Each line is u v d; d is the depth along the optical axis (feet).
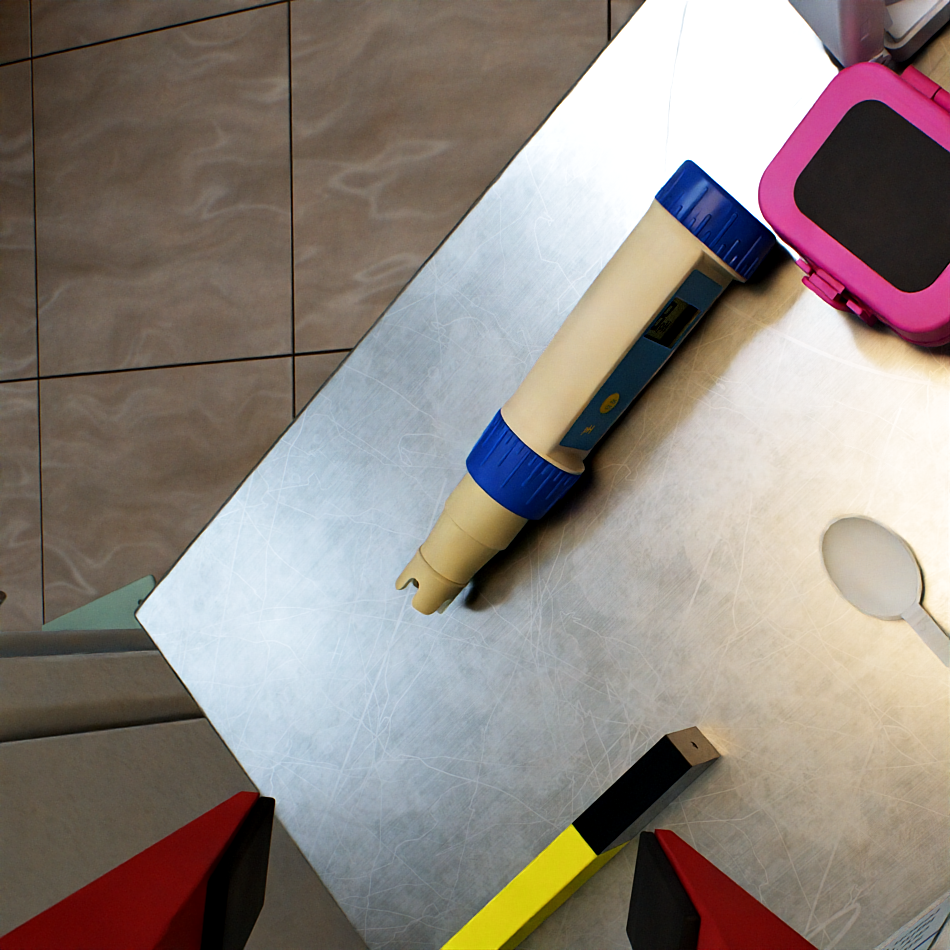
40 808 1.761
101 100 4.765
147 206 4.700
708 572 1.324
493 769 1.434
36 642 2.166
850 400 1.258
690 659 1.335
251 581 1.556
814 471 1.275
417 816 1.476
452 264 1.427
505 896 1.325
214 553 1.577
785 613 1.293
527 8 4.059
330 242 4.391
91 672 2.046
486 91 4.129
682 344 1.324
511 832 1.428
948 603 1.229
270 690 1.552
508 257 1.399
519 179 1.390
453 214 4.197
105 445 4.829
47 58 4.861
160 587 1.613
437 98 4.202
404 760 1.480
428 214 4.234
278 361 4.498
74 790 1.834
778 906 1.309
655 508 1.344
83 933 0.321
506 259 1.400
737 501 1.308
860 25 1.103
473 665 1.439
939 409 1.224
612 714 1.373
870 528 1.241
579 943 1.401
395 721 1.483
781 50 1.270
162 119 4.656
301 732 1.536
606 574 1.369
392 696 1.483
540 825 1.414
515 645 1.416
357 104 4.324
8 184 4.967
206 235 4.599
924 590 1.237
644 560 1.351
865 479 1.255
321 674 1.521
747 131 1.287
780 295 1.281
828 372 1.265
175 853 0.398
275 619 1.544
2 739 1.847
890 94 1.119
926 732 1.242
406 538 1.466
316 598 1.519
